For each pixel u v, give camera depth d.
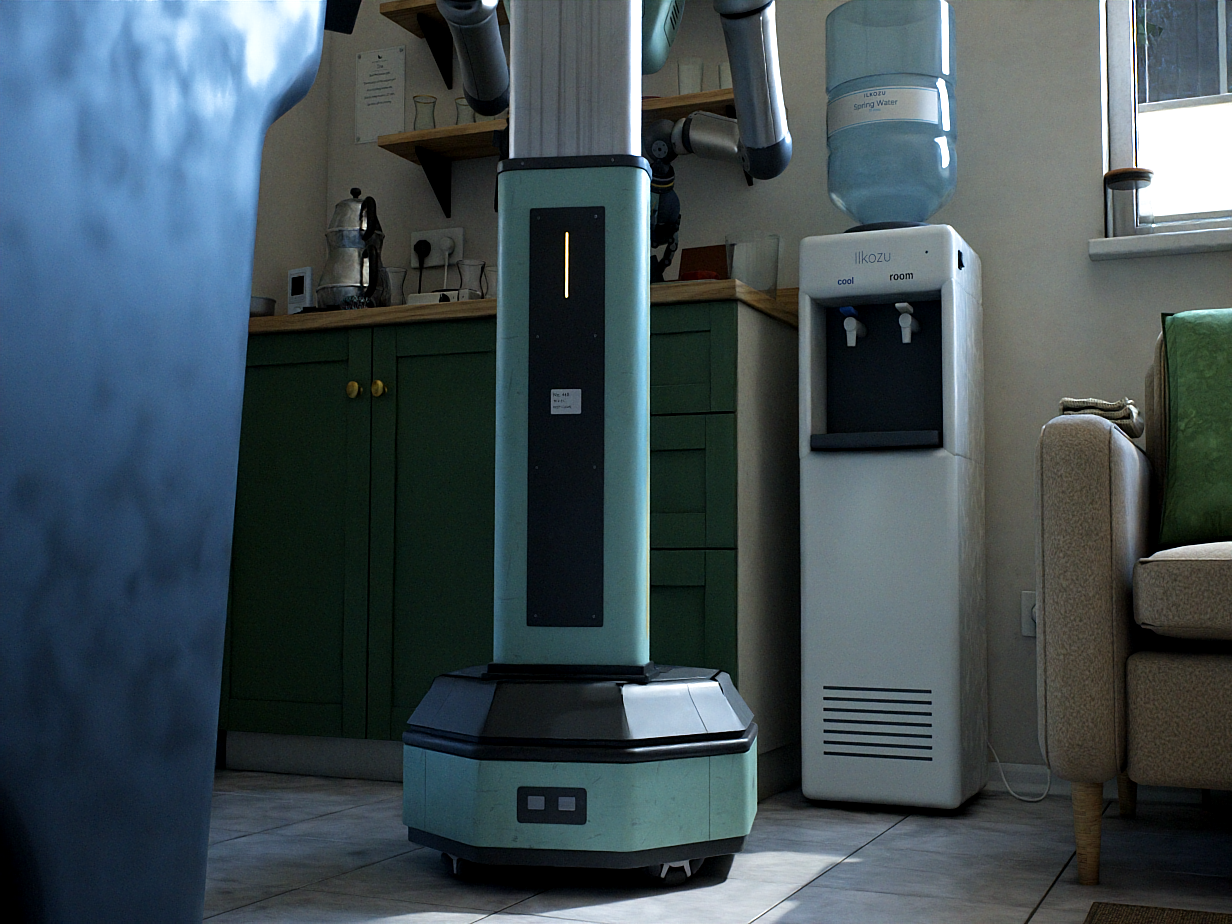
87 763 1.044
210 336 1.178
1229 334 2.414
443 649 3.044
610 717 2.069
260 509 3.258
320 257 3.779
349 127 3.800
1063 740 2.102
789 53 3.319
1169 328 2.514
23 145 0.967
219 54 1.181
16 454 0.967
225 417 1.201
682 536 2.836
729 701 2.205
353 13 1.404
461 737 2.123
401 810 2.766
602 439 2.165
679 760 2.090
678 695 2.146
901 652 2.756
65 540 1.016
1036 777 2.984
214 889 2.087
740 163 2.666
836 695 2.801
